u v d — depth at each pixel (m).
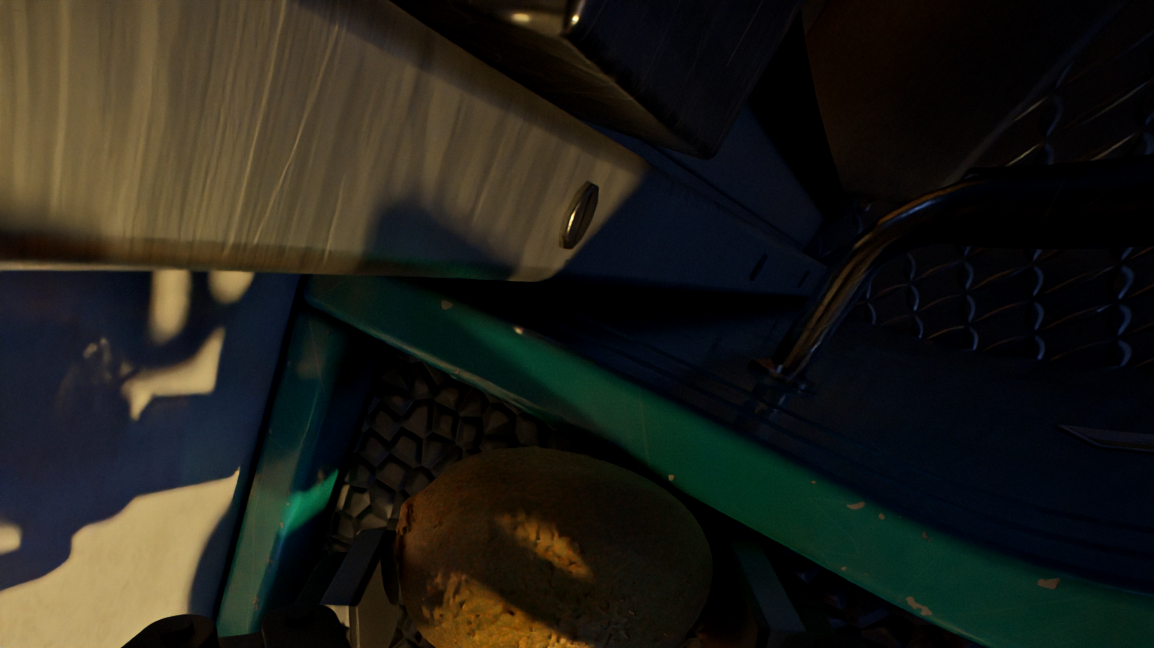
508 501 0.127
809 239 0.870
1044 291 0.824
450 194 0.100
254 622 0.204
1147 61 0.786
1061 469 0.192
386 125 0.082
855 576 0.125
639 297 0.257
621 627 0.126
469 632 0.135
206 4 0.057
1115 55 0.789
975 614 0.118
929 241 0.180
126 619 0.186
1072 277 0.817
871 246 0.183
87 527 0.157
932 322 0.859
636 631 0.126
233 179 0.069
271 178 0.073
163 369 0.150
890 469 0.144
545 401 0.143
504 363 0.145
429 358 0.153
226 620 0.209
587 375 0.137
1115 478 0.189
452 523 0.132
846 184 0.857
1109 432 0.265
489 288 0.167
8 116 0.050
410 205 0.094
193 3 0.056
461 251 0.111
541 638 0.129
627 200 0.157
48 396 0.131
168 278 0.138
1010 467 0.182
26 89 0.050
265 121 0.068
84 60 0.052
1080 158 0.802
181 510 0.180
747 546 0.137
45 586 0.156
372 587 0.138
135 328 0.138
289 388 0.172
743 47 0.134
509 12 0.087
